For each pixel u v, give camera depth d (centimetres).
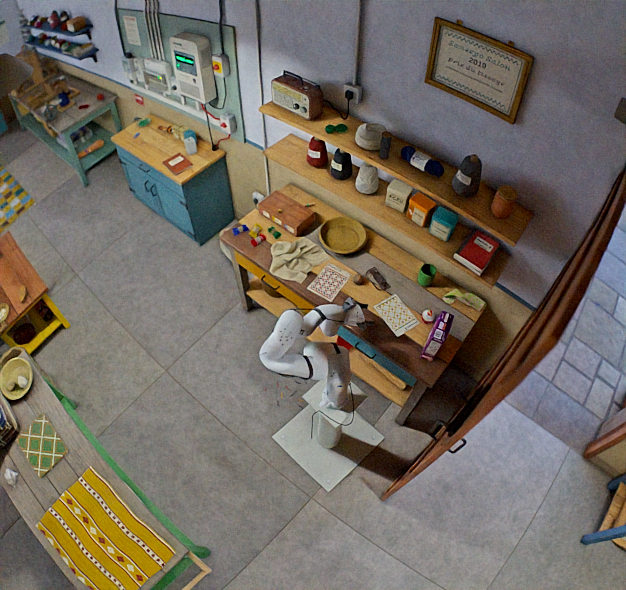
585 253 100.3
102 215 372.5
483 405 102.2
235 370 291.2
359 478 251.6
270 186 299.1
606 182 135.1
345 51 179.1
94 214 373.6
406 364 209.4
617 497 212.3
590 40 101.7
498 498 240.1
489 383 129.7
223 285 329.1
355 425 269.7
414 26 147.1
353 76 185.3
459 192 172.0
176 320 311.8
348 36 171.5
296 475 252.6
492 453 257.7
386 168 183.7
